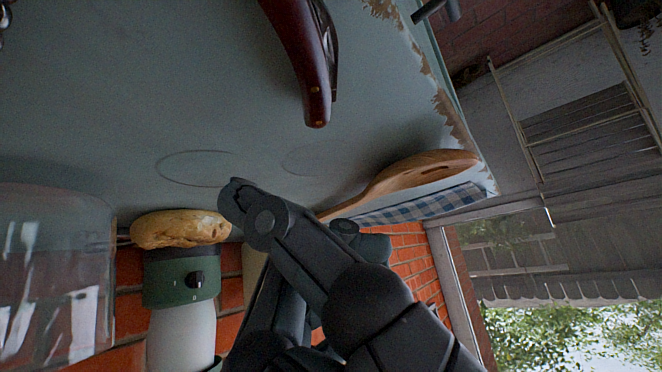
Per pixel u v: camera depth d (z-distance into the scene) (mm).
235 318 452
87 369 296
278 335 66
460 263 1396
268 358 59
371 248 120
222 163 141
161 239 204
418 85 100
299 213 82
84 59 67
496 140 1323
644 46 955
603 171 1003
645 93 919
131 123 95
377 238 122
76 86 75
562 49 1192
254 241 78
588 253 2657
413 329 52
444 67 463
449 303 1372
